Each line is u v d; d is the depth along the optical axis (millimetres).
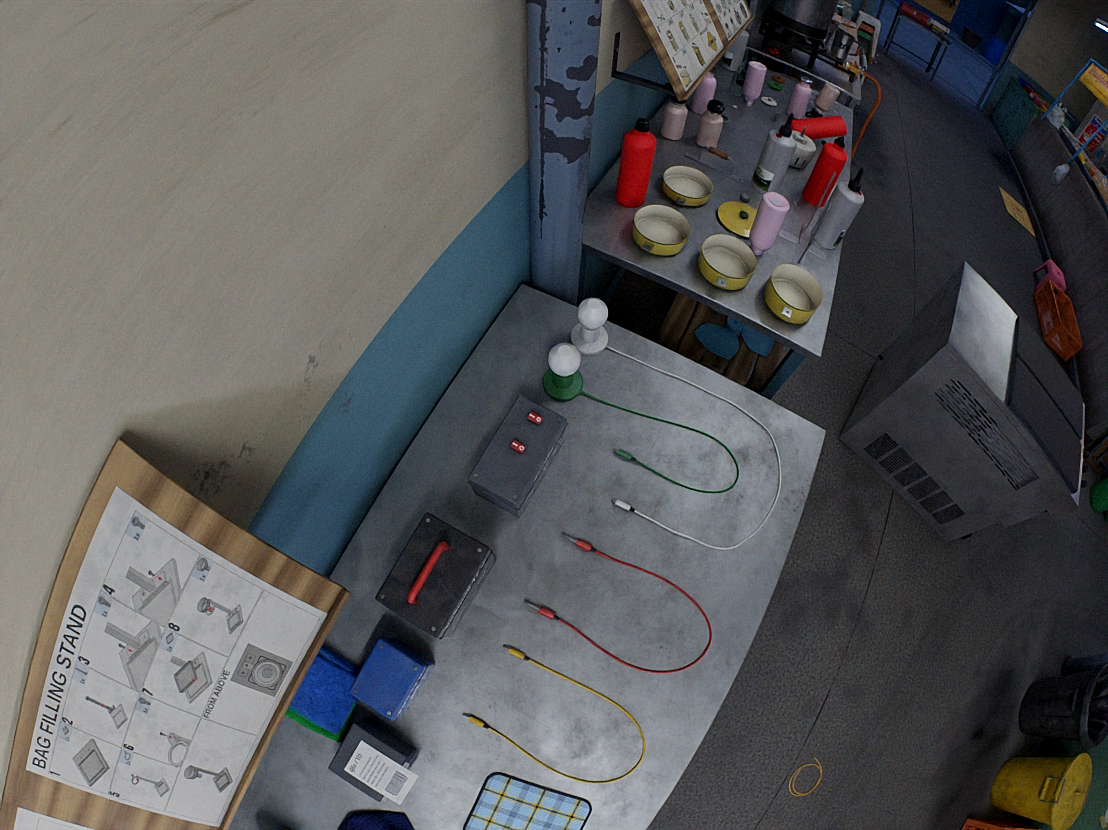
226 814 402
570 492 950
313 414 668
